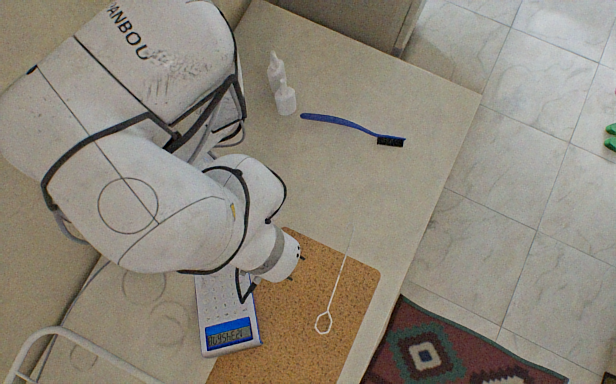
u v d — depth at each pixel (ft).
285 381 1.982
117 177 0.626
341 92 2.324
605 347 4.280
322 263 2.104
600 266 4.462
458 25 5.138
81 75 0.658
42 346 2.092
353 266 2.098
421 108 2.295
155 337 2.048
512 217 4.595
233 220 0.906
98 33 0.673
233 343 1.921
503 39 5.085
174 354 2.029
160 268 0.677
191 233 0.671
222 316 1.982
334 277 2.087
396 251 2.122
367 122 2.282
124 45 0.672
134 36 0.675
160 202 0.639
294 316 2.048
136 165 0.644
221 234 0.818
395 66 2.354
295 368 1.995
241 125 1.414
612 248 4.501
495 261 4.491
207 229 0.709
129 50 0.674
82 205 0.623
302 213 2.174
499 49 5.055
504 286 4.431
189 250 0.683
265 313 2.054
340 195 2.192
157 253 0.646
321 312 2.051
